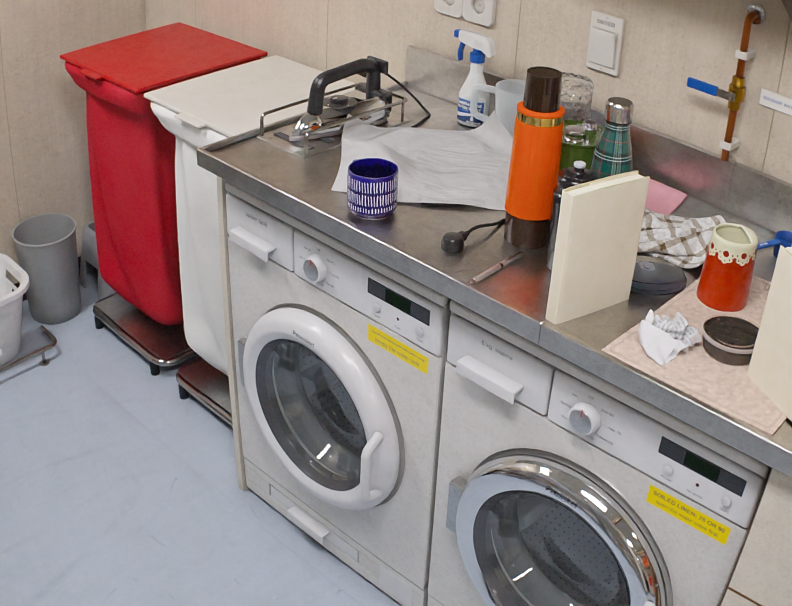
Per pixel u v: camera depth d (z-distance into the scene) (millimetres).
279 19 2550
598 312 1494
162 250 2612
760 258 1680
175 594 2090
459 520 1758
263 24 2603
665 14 1785
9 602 1990
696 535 1444
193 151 2237
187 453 2508
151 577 2125
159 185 2526
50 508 2273
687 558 1473
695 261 1642
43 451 2451
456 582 1925
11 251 2955
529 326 1452
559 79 1511
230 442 2561
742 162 1793
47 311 2926
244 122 2126
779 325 1281
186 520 2297
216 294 2413
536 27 2004
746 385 1345
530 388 1572
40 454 2439
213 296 2427
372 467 1883
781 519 1288
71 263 2906
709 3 1711
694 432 1376
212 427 2607
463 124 2097
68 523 2237
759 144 1753
